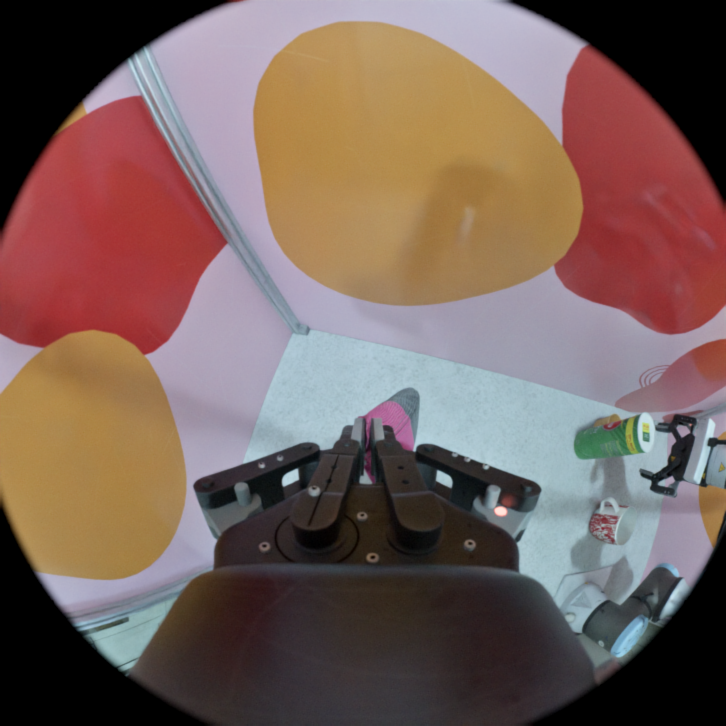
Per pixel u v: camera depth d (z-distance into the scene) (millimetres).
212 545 308
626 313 160
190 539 252
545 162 91
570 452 344
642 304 135
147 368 185
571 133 58
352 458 83
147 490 183
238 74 59
